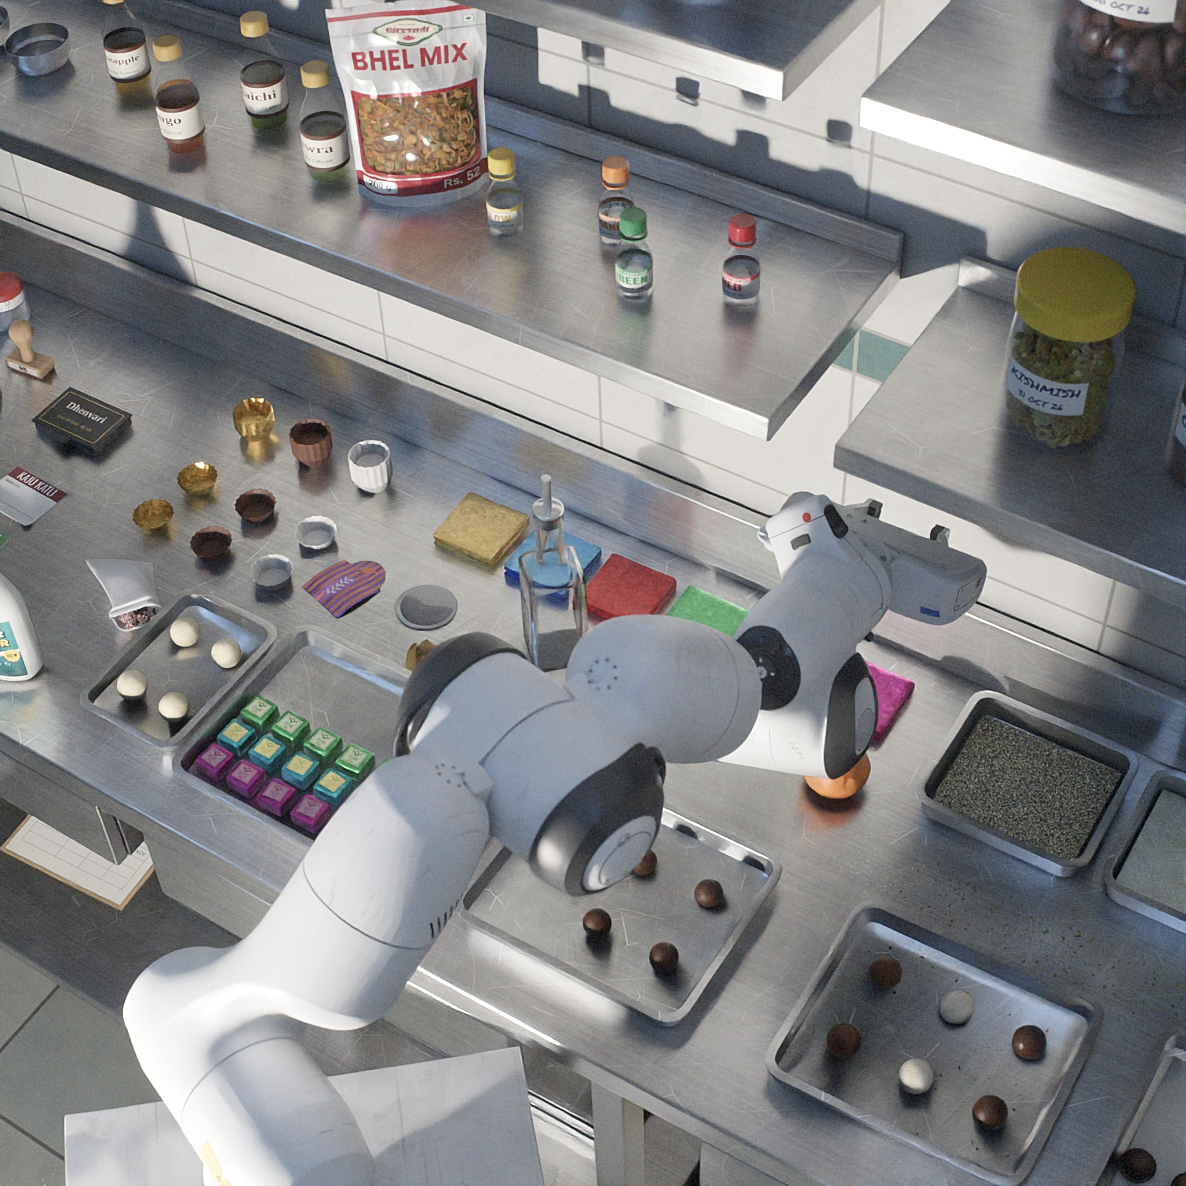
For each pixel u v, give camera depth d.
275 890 1.949
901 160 1.724
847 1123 1.753
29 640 2.110
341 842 1.336
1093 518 1.561
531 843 1.358
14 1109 2.733
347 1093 1.804
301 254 1.853
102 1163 1.759
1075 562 1.561
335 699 2.106
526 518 2.266
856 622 1.695
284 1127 1.358
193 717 2.068
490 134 1.950
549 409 2.227
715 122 1.813
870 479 1.631
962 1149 1.726
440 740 1.385
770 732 1.694
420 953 1.364
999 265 1.740
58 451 2.394
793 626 1.629
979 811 1.968
